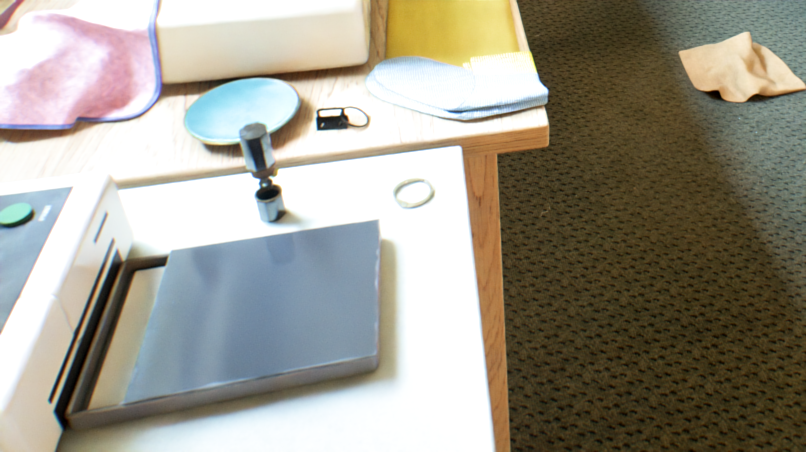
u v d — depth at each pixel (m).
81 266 0.464
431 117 0.689
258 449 0.432
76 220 0.478
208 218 0.573
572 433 1.197
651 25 2.250
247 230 0.565
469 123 0.685
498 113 0.693
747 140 1.830
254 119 0.662
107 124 0.654
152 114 0.669
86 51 0.663
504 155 1.732
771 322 1.395
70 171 0.605
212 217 0.574
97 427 0.437
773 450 1.194
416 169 0.631
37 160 0.613
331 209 0.588
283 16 0.689
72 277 0.452
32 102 0.629
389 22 0.817
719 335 1.365
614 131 1.828
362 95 0.710
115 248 0.513
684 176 1.710
